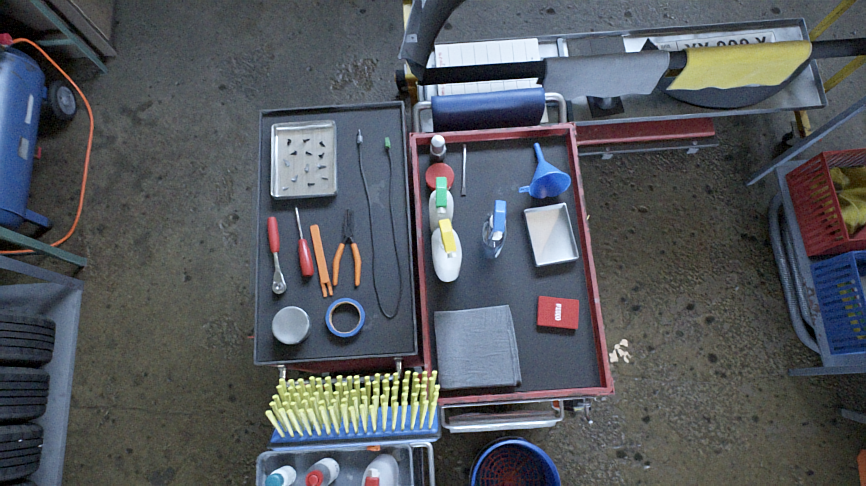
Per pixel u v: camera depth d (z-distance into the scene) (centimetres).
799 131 227.5
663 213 233.7
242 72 256.8
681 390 213.9
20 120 219.4
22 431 182.7
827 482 203.9
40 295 226.1
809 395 212.4
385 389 84.1
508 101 154.6
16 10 227.1
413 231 172.2
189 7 267.2
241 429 213.6
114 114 252.3
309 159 151.7
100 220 238.3
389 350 137.5
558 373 137.4
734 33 222.5
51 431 211.4
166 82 256.2
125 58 260.2
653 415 211.7
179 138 248.2
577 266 144.7
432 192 151.2
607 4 262.5
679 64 175.9
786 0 260.8
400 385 216.8
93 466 211.1
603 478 206.0
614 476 206.2
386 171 150.6
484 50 219.6
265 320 140.2
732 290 224.1
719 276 225.8
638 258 228.6
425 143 155.2
